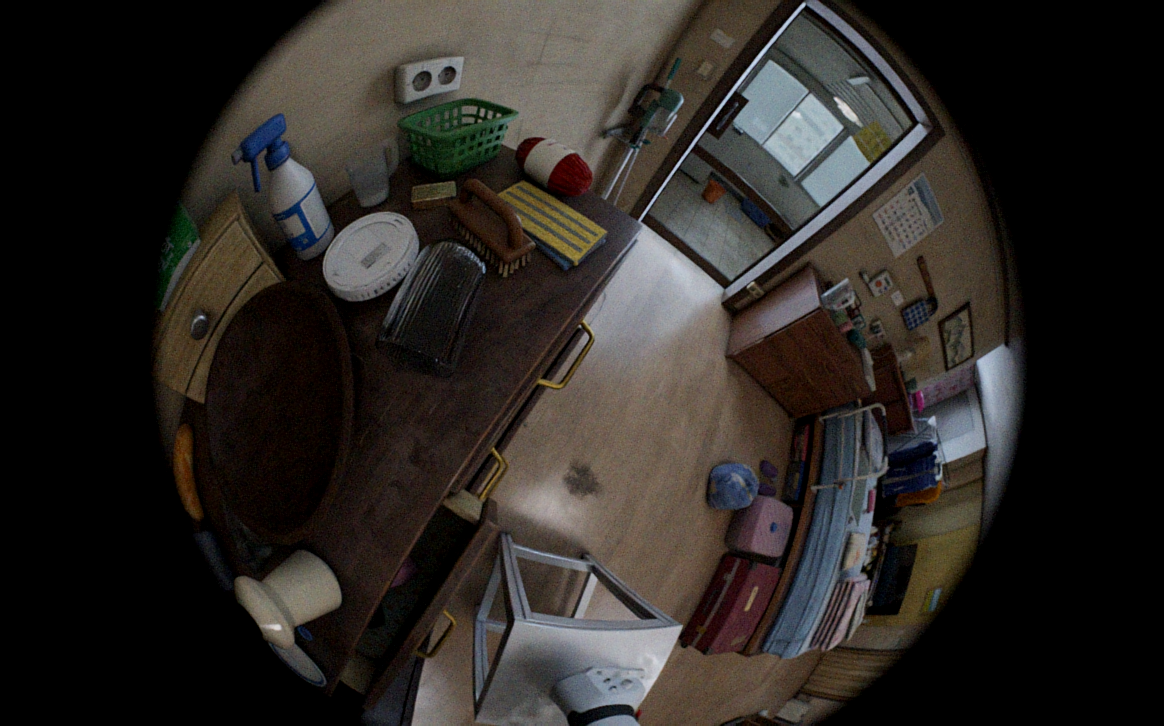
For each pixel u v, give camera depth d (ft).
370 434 0.623
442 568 0.809
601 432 3.684
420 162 0.995
